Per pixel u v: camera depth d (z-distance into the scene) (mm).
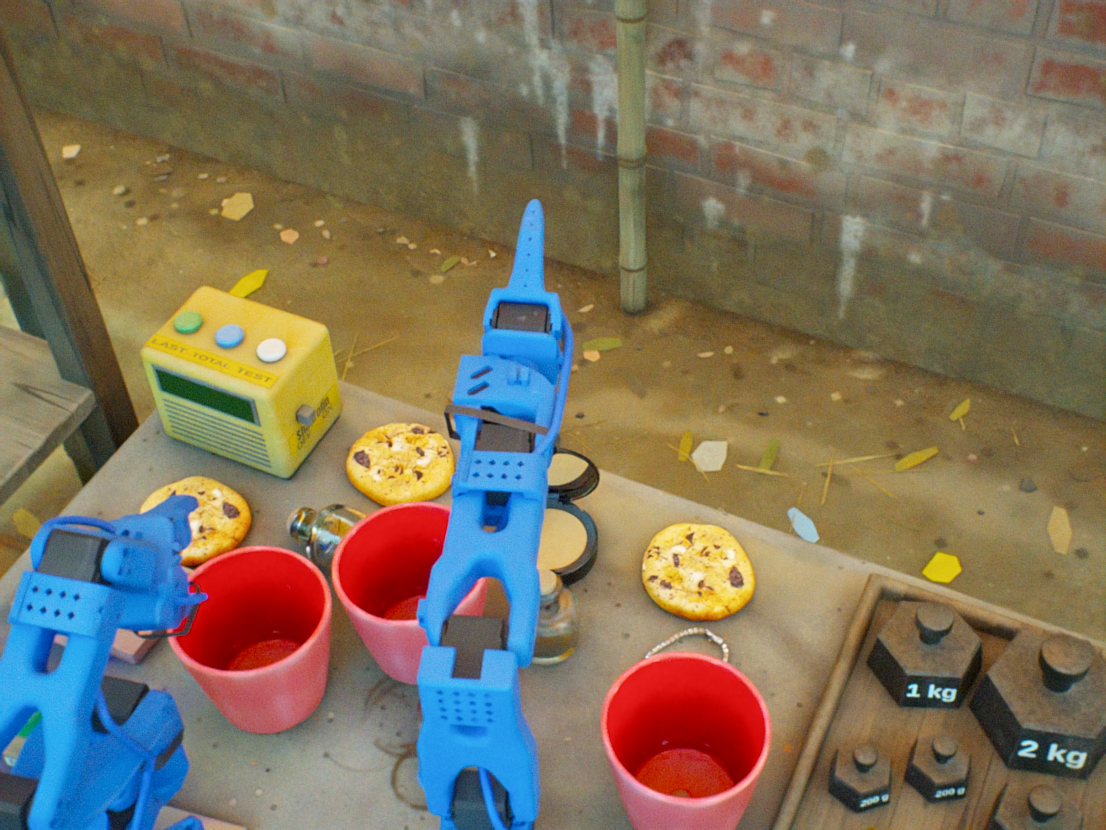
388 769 1047
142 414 2458
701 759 1036
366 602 1101
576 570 1141
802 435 2380
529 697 1083
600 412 2428
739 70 2241
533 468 876
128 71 2858
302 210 2805
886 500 2284
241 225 2781
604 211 2549
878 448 2356
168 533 922
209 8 2653
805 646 1106
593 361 2508
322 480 1231
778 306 2517
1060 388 2370
